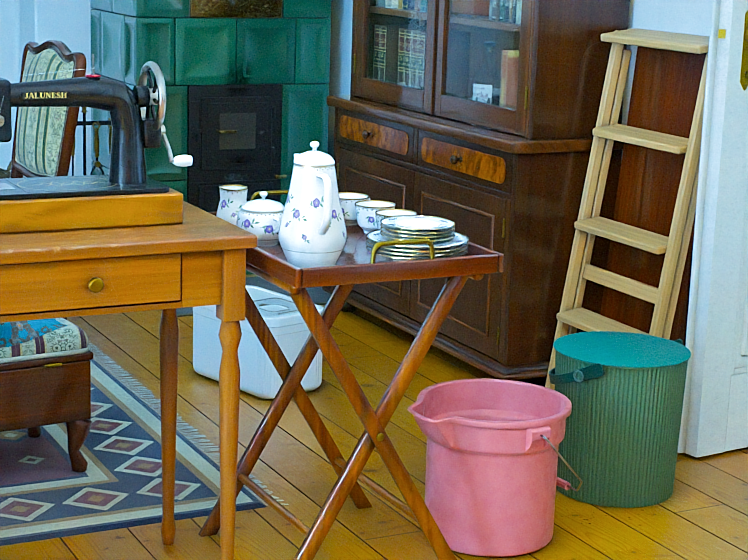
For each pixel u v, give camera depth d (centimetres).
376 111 486.4
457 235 302.2
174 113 559.0
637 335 373.9
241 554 321.9
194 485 358.4
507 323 430.2
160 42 551.4
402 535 334.9
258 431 332.1
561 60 421.1
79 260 269.1
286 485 362.6
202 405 421.0
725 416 391.8
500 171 427.2
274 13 567.1
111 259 271.7
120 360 461.7
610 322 417.2
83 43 596.2
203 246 276.6
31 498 347.0
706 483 373.3
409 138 473.4
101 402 417.8
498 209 430.3
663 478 357.6
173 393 318.2
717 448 392.6
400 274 284.4
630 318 425.4
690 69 404.6
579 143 425.5
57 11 589.2
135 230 281.6
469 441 317.5
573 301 431.4
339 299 333.6
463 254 295.7
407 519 344.4
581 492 357.6
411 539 332.8
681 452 391.9
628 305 426.3
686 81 406.0
